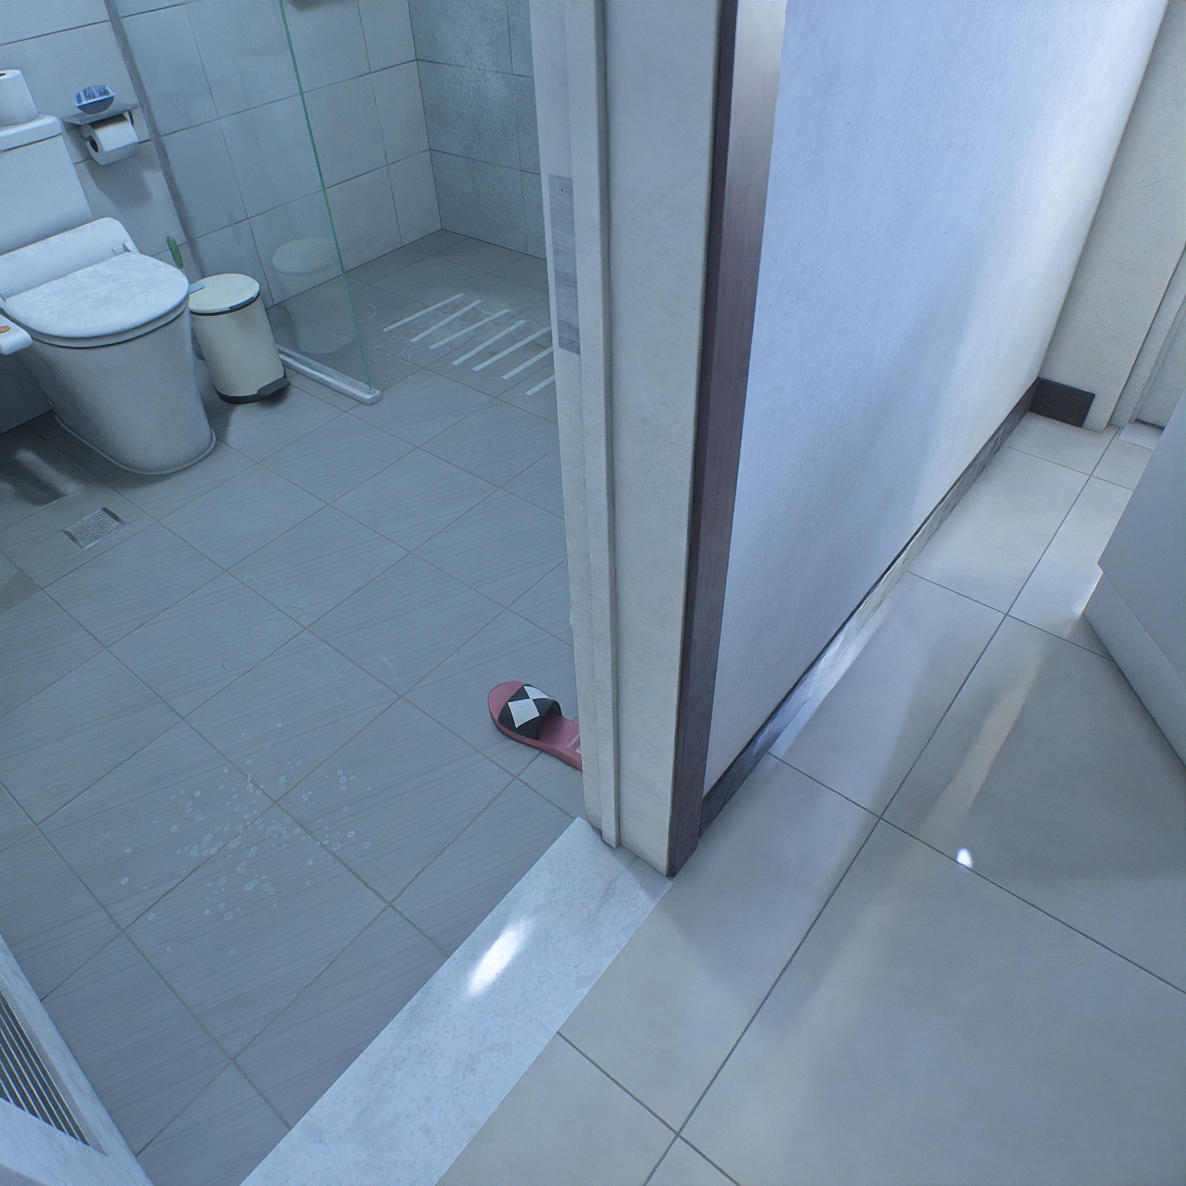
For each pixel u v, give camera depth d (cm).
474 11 268.0
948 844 138.1
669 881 135.5
